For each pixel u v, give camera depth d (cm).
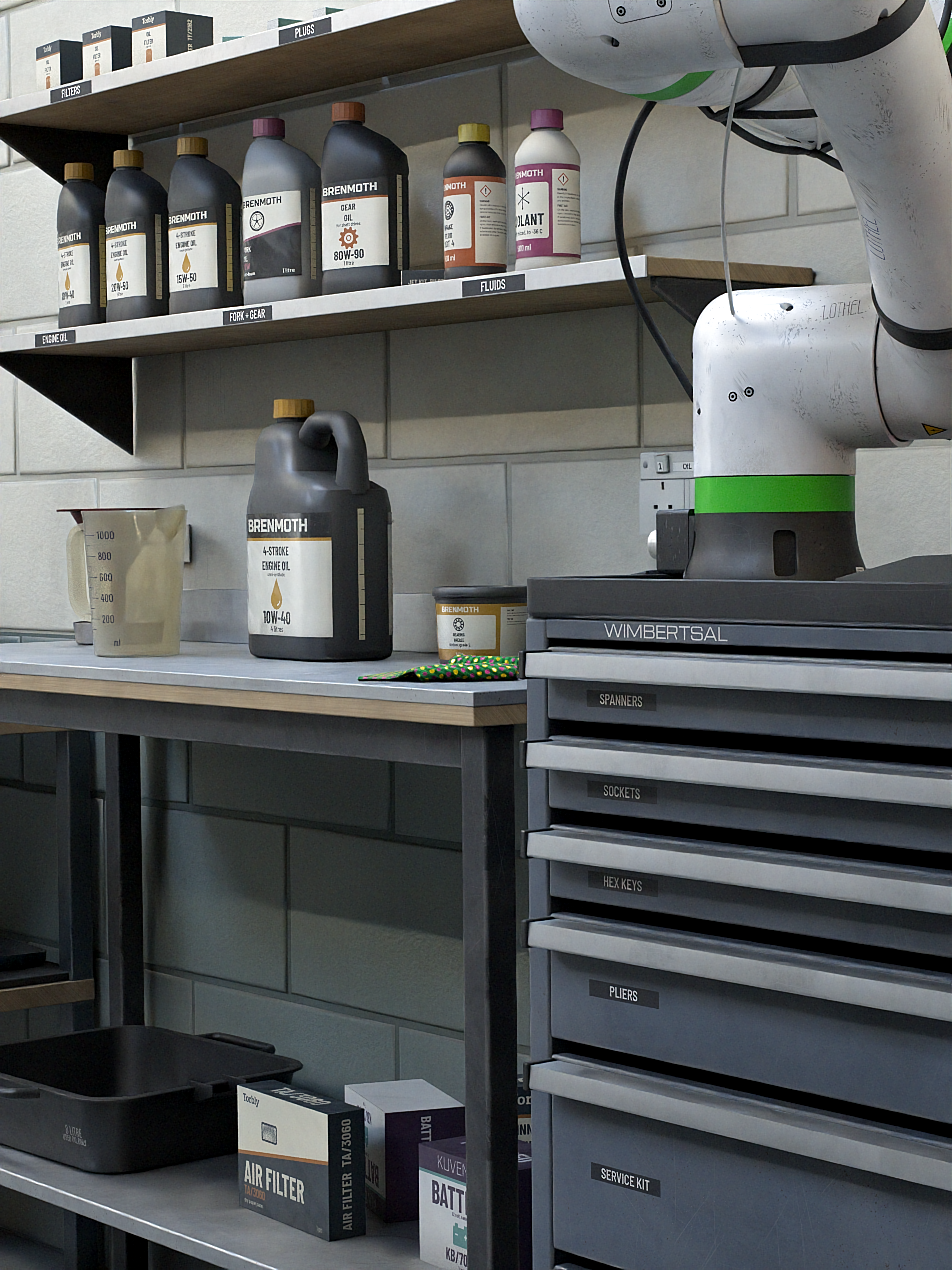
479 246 284.2
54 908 388.8
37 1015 393.5
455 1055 316.5
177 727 284.9
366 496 297.5
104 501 373.7
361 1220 284.4
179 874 362.1
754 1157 208.9
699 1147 213.7
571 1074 221.1
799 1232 205.4
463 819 246.1
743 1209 210.1
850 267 263.1
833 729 200.7
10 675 306.4
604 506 292.6
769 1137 203.1
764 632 206.3
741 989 209.4
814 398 218.6
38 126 355.9
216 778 354.2
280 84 324.2
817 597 201.2
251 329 316.2
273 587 302.8
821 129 230.1
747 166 273.7
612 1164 222.0
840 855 234.3
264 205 313.4
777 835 242.1
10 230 391.6
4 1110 325.6
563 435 297.4
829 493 221.8
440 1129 291.1
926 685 189.3
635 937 215.8
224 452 350.0
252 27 341.5
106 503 373.3
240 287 327.4
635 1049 219.2
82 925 376.6
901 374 214.9
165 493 361.5
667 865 210.9
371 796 327.6
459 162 284.3
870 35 187.2
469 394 310.0
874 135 194.3
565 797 224.9
